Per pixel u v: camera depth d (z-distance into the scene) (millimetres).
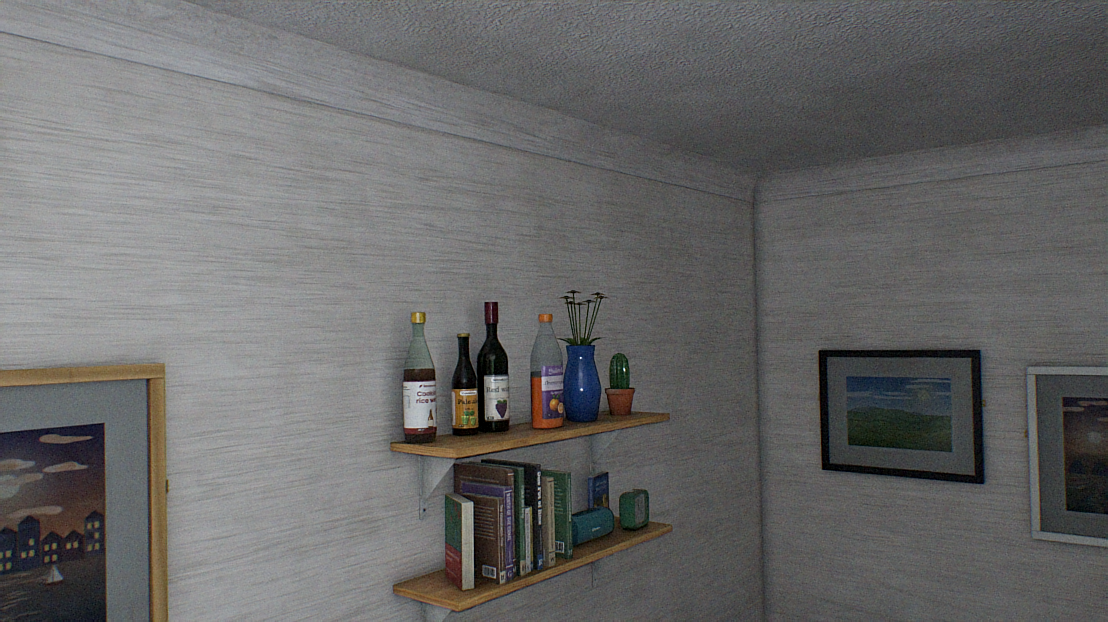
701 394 2825
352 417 1727
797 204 3061
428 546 1875
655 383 2609
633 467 2503
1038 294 2575
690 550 2740
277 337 1599
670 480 2659
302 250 1647
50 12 1295
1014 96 2083
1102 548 2470
